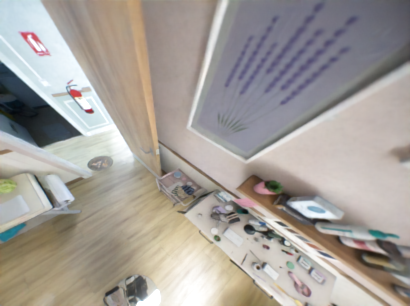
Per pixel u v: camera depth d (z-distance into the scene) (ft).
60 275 3.827
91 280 3.823
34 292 3.569
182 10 1.050
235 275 4.210
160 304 3.652
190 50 1.237
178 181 3.625
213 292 3.909
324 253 2.073
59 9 1.500
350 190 1.155
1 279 3.664
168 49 1.390
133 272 4.021
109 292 3.152
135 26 0.925
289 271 2.296
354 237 1.198
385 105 0.718
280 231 2.586
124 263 4.135
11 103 7.864
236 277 4.181
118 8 0.890
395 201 0.992
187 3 0.996
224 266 4.331
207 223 2.690
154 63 1.673
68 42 2.038
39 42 3.783
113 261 4.141
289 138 1.128
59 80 4.759
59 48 4.112
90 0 1.031
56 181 3.911
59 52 4.183
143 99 1.562
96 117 6.887
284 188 1.682
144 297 3.622
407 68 0.573
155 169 4.690
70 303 3.507
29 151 3.298
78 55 2.124
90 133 7.510
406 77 0.623
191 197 5.771
